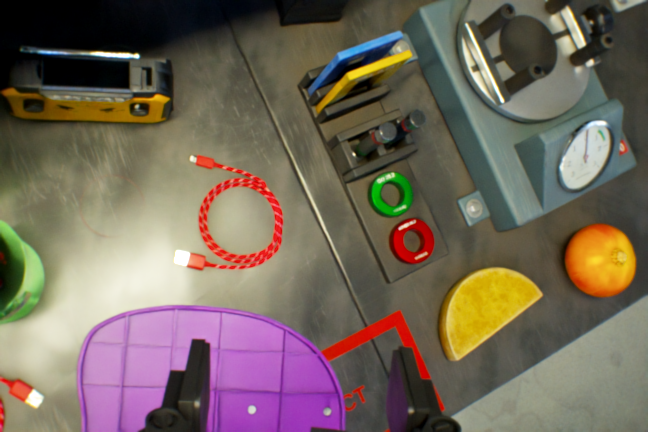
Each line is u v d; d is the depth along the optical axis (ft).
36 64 2.049
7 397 2.181
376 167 2.507
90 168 2.367
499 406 5.903
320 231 2.574
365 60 2.490
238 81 2.570
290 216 2.548
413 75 2.789
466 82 2.642
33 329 2.235
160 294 2.371
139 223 2.387
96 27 2.447
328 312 2.534
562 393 6.101
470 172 2.769
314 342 2.502
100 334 1.648
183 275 2.404
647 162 3.071
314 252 2.554
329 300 2.542
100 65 2.102
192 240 2.431
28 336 2.228
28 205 2.290
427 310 2.649
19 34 2.365
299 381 1.770
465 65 2.585
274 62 2.623
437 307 2.663
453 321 2.574
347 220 2.611
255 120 2.566
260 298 2.470
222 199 2.485
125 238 2.366
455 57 2.645
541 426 5.991
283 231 2.532
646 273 2.976
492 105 2.603
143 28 2.496
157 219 2.407
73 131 2.369
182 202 2.441
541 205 2.648
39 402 2.187
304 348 1.787
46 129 2.344
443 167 2.764
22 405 2.190
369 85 2.588
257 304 2.463
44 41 2.386
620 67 3.110
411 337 2.612
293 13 2.569
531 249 2.824
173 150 2.460
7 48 2.346
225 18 2.596
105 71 2.104
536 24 2.687
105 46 2.446
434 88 2.761
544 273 2.825
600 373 6.247
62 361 2.246
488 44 2.612
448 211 2.740
